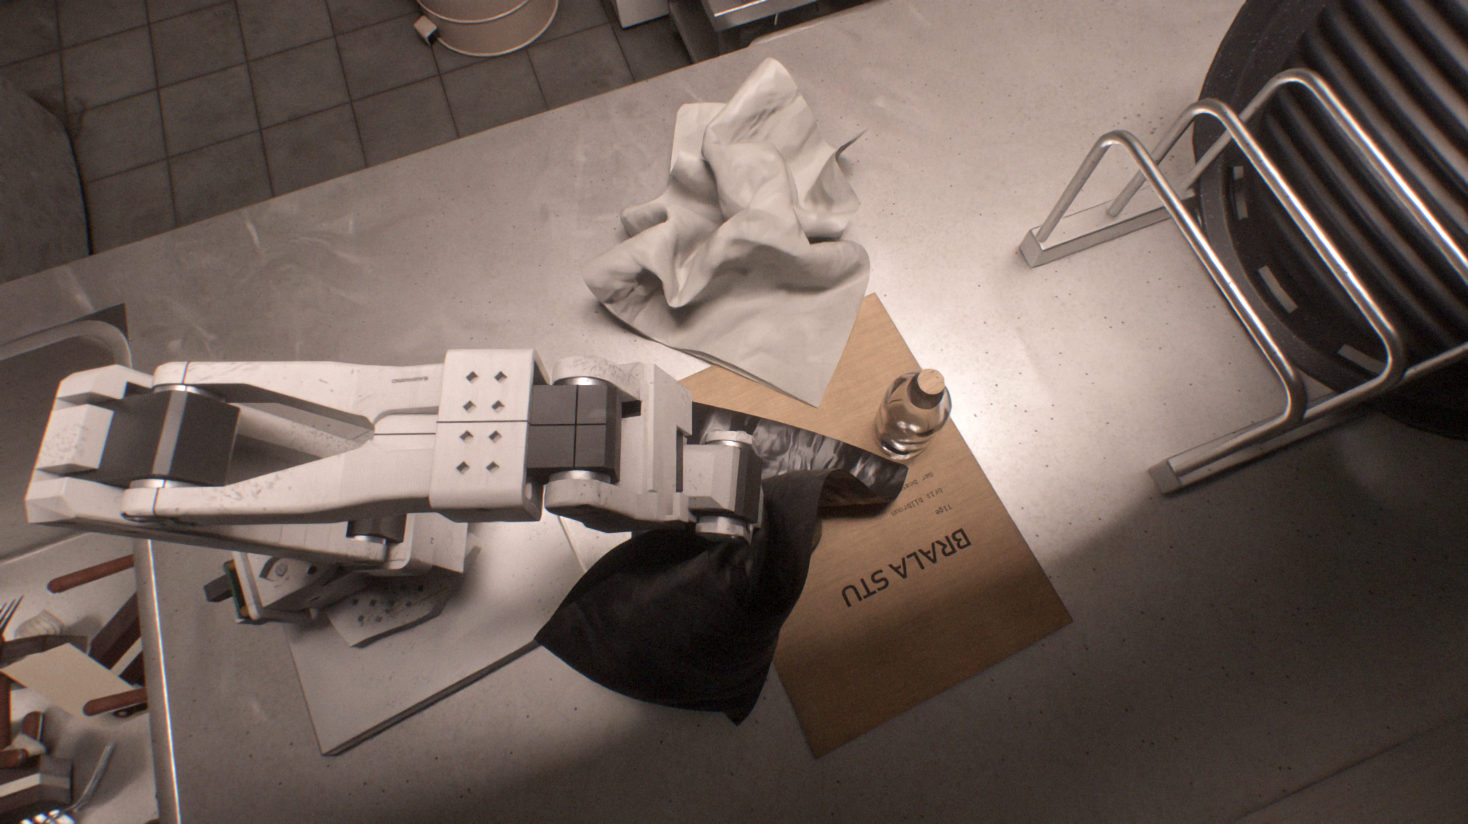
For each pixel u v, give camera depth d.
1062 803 0.443
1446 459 0.507
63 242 1.463
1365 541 0.490
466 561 0.471
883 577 0.484
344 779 0.455
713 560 0.362
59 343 0.564
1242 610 0.477
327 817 0.449
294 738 0.464
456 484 0.236
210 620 0.489
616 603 0.421
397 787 0.453
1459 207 0.417
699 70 0.632
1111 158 0.594
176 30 1.773
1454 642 0.468
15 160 1.416
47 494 0.240
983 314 0.550
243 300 0.568
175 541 0.287
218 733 0.466
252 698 0.472
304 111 1.684
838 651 0.470
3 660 0.714
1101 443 0.516
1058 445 0.516
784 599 0.364
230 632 0.486
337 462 0.248
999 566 0.485
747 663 0.368
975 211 0.580
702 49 1.567
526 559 0.481
